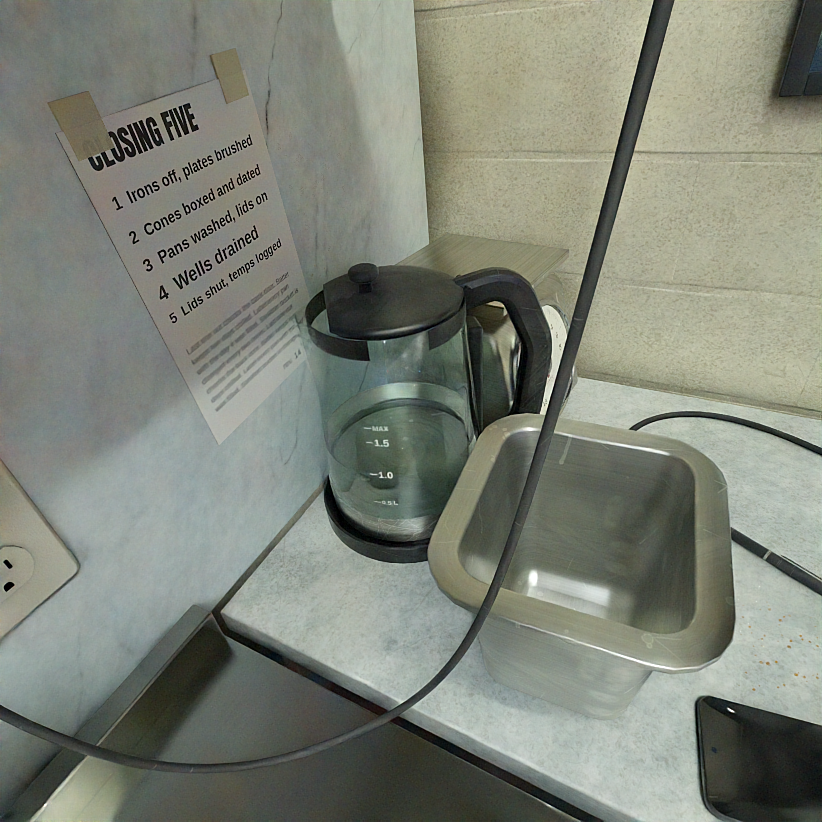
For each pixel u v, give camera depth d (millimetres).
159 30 308
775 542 464
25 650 315
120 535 358
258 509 485
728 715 349
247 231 399
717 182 519
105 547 349
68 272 291
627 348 661
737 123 486
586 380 688
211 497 428
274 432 482
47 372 292
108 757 223
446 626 428
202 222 361
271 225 420
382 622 436
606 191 125
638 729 355
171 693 396
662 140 520
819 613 409
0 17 241
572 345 147
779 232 519
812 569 440
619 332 654
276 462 494
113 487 345
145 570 383
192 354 377
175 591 414
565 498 407
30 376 285
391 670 403
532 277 527
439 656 408
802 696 363
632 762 340
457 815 326
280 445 494
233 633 524
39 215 272
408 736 364
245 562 485
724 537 295
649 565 392
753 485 519
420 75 588
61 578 320
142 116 308
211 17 336
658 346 641
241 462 451
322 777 349
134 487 360
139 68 302
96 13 276
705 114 493
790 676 374
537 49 524
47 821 323
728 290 571
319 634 432
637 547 401
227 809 339
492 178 617
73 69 272
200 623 411
